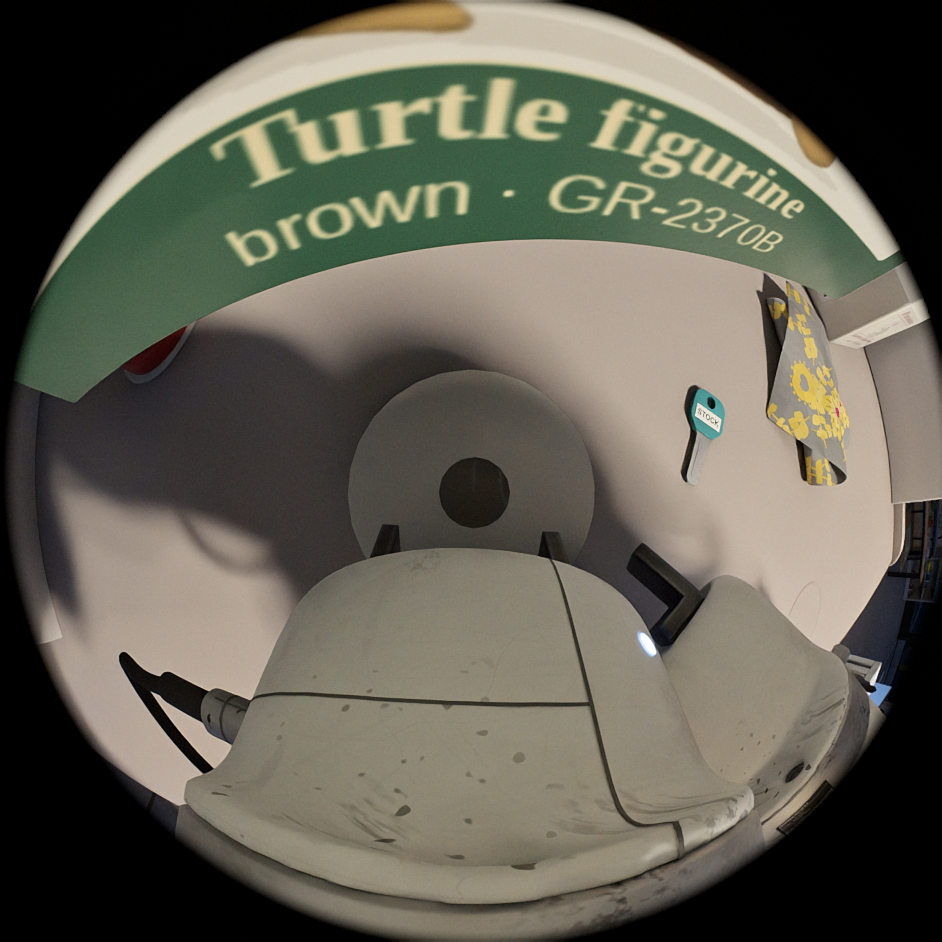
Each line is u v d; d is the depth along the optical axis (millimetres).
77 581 110
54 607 97
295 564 134
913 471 144
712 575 151
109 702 100
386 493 109
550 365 151
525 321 151
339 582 54
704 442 152
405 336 146
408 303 147
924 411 110
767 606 66
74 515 114
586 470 116
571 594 51
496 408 115
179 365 133
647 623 146
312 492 137
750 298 171
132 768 87
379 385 143
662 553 149
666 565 86
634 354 155
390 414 111
